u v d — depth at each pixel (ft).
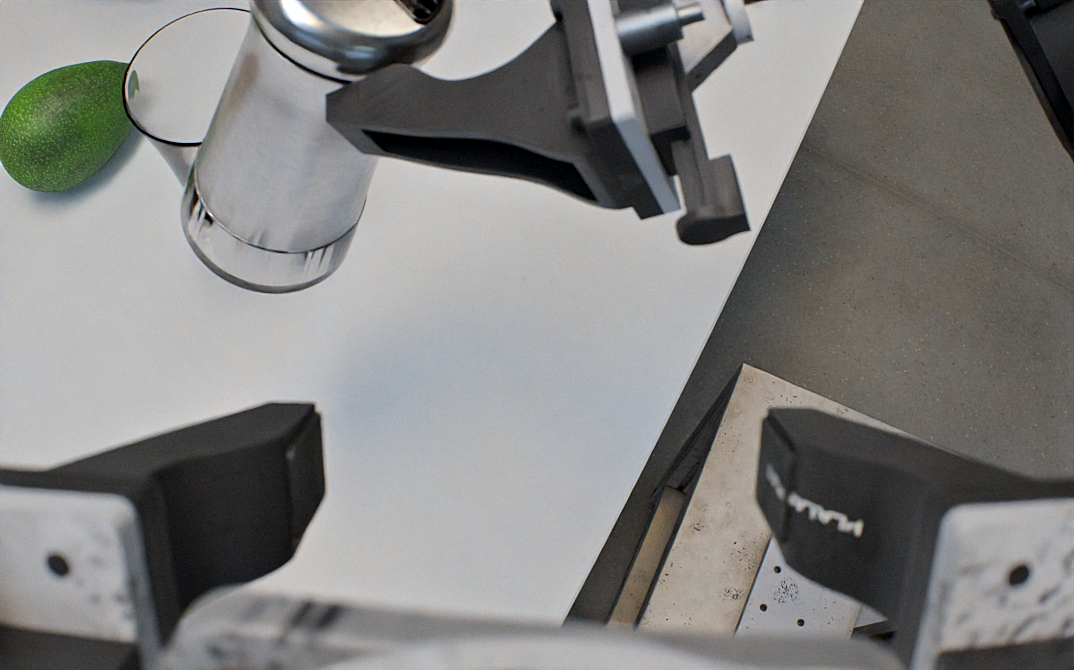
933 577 0.257
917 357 4.384
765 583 2.359
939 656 0.248
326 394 1.563
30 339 1.576
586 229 1.719
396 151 0.722
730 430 2.569
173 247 1.667
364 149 0.732
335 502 1.486
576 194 0.664
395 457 1.523
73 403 1.530
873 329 4.437
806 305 4.474
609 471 1.529
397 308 1.635
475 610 1.424
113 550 0.243
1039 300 4.556
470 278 1.666
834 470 0.406
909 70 5.167
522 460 1.531
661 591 2.373
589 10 0.580
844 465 0.402
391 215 1.714
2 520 0.242
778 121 1.848
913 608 0.270
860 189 4.781
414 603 1.424
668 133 0.586
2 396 1.527
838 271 4.564
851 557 0.405
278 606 0.193
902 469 0.378
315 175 0.823
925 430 4.225
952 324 4.470
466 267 1.675
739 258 1.709
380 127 0.670
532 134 0.604
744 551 2.426
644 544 3.506
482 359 1.602
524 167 0.683
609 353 1.617
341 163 0.821
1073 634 0.249
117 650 0.244
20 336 1.577
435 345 1.609
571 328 1.634
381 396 1.566
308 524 0.458
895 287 4.542
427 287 1.655
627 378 1.599
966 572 0.243
